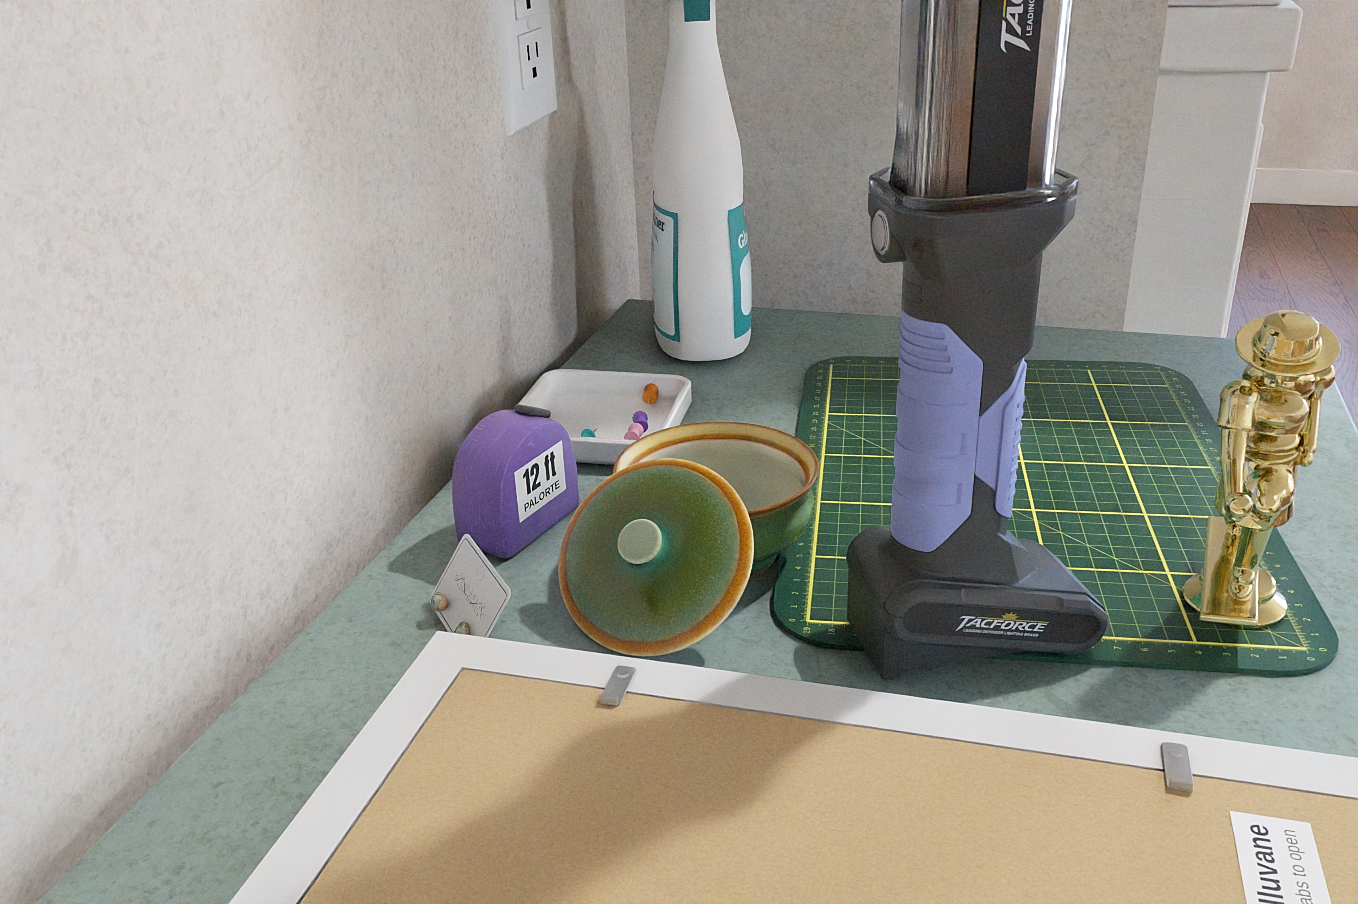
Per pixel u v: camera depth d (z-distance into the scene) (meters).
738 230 0.712
